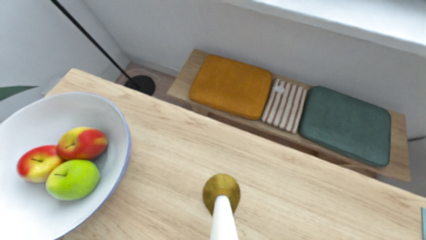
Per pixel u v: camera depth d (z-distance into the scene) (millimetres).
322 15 406
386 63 589
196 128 385
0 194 273
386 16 410
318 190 336
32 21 753
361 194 335
